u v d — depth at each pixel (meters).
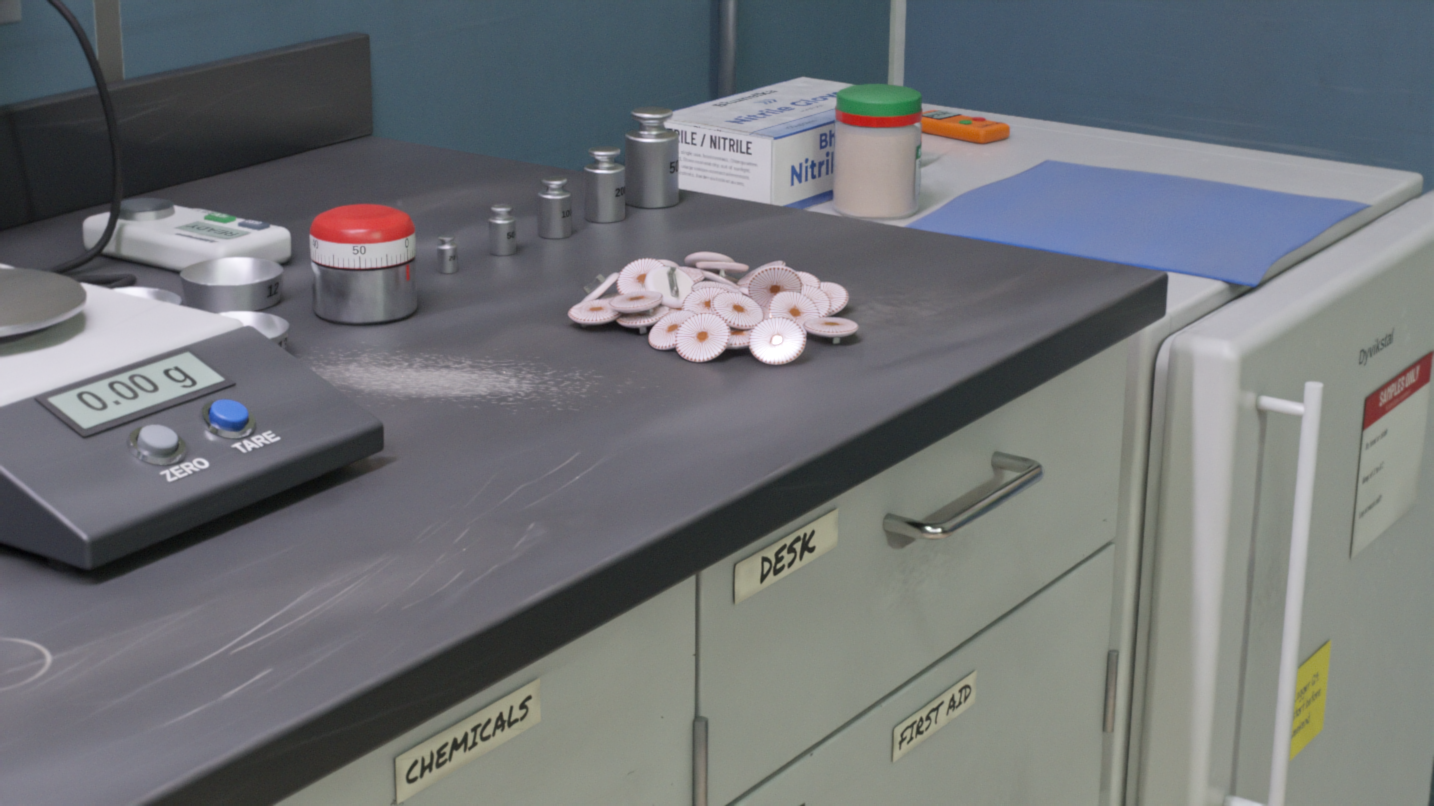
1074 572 1.640
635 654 1.215
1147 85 2.519
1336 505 1.872
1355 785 2.047
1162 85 2.510
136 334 1.249
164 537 1.130
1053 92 2.581
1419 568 2.084
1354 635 1.969
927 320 1.503
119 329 1.257
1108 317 1.546
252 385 1.232
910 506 1.427
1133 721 1.775
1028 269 1.614
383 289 1.474
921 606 1.462
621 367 1.408
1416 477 2.023
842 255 1.642
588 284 1.570
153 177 1.786
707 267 1.522
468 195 1.788
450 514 1.188
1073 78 2.564
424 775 1.088
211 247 1.560
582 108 2.229
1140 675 1.762
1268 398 1.686
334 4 1.937
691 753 1.276
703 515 1.196
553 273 1.593
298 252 1.635
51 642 1.043
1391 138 2.391
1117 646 1.753
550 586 1.106
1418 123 2.373
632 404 1.346
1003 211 1.961
